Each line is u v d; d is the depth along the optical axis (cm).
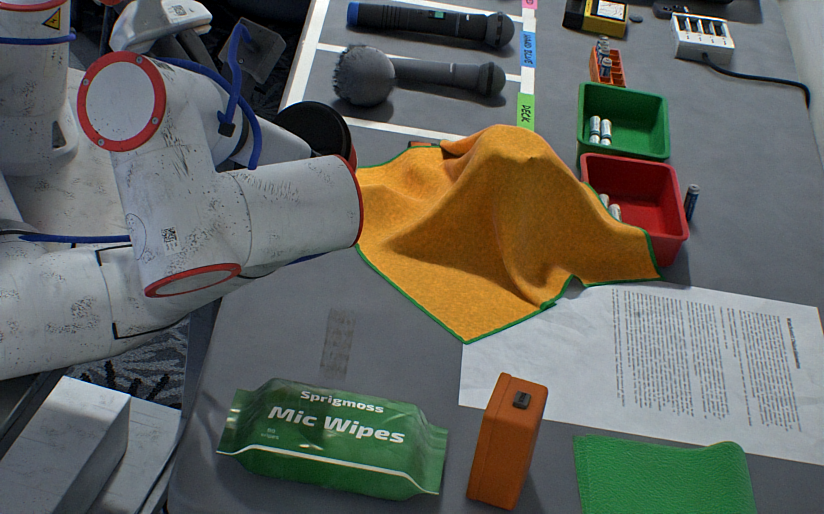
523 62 239.5
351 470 154.6
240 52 142.9
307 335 177.4
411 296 186.1
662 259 198.1
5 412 161.6
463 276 191.0
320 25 239.7
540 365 179.1
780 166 224.9
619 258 198.0
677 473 166.3
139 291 161.7
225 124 136.1
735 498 162.3
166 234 127.6
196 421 163.0
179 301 156.8
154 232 127.9
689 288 196.2
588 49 246.5
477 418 169.9
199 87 134.2
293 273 186.6
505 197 190.7
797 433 175.8
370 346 177.4
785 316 194.3
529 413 154.9
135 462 233.7
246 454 155.1
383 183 205.6
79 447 219.5
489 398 173.0
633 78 240.6
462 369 176.4
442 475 161.8
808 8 258.4
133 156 129.1
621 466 165.8
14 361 159.8
